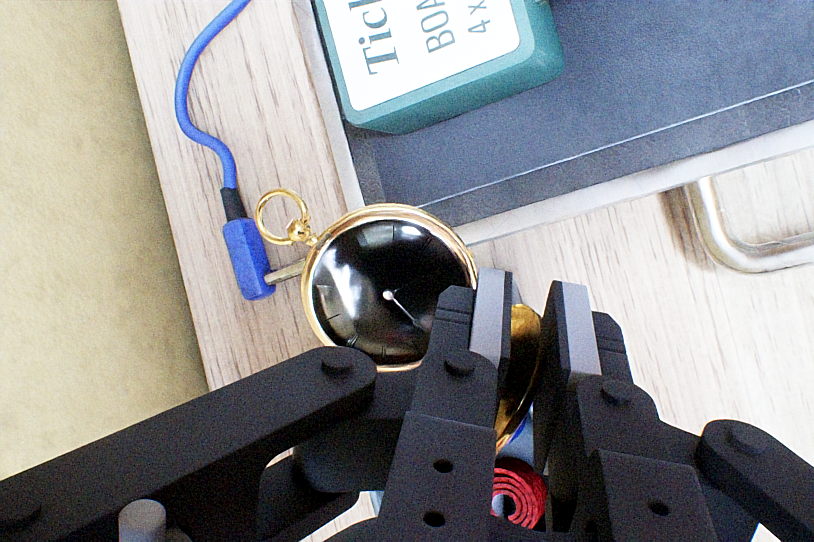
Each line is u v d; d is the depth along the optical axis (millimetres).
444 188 266
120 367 325
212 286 353
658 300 272
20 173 304
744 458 112
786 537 103
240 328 348
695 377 269
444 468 96
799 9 218
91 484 91
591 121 244
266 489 121
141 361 335
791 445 257
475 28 219
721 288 263
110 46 364
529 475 284
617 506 92
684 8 231
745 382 262
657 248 271
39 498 86
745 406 262
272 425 105
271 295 340
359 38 235
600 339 148
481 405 115
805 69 218
